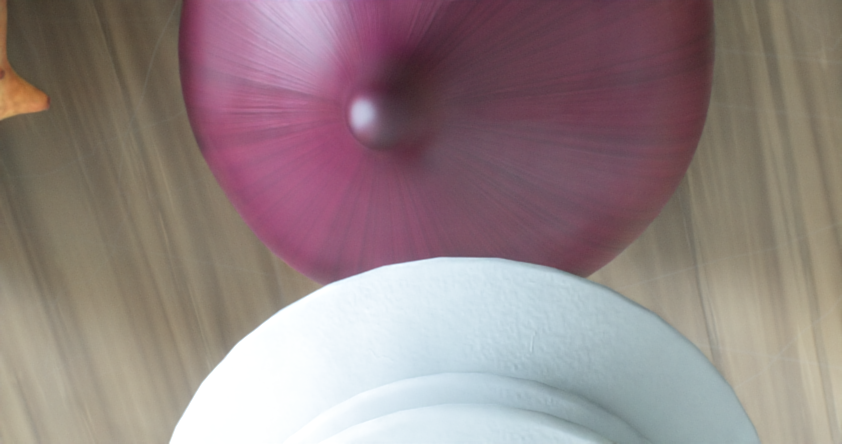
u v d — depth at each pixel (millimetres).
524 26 232
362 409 127
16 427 353
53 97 320
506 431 121
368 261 248
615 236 254
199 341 333
